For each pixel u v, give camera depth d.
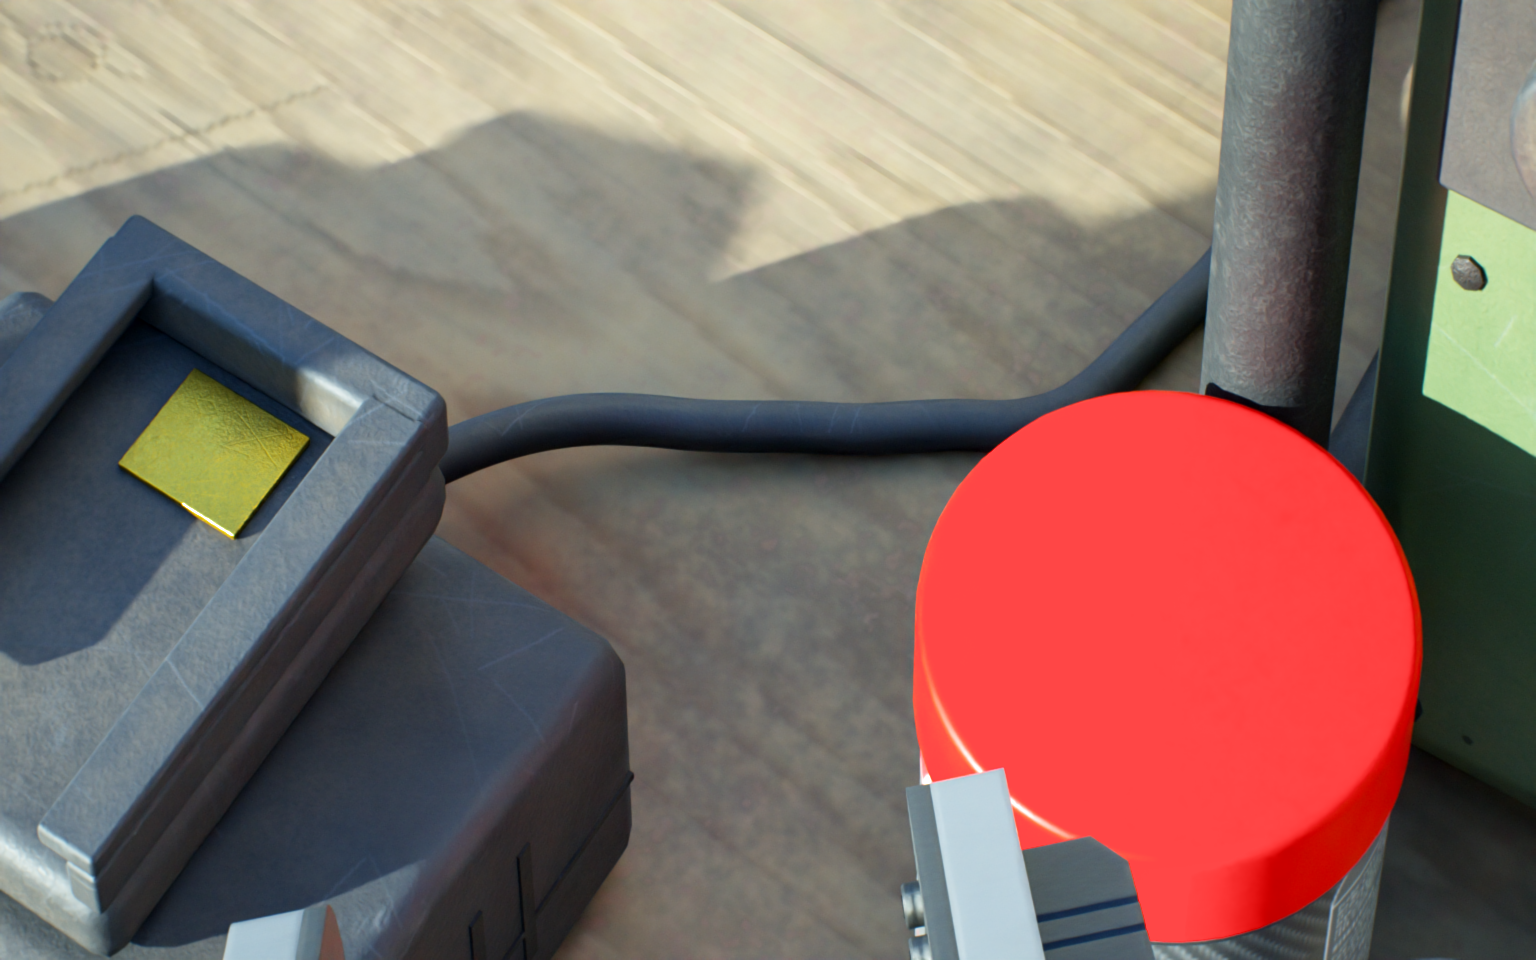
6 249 0.801
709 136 0.815
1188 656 0.620
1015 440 0.643
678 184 0.808
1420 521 0.676
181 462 0.675
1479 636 0.683
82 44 0.831
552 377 0.781
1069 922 0.266
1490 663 0.686
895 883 0.717
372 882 0.648
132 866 0.629
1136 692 0.616
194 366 0.688
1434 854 0.719
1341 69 0.604
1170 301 0.780
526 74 0.825
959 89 0.822
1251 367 0.645
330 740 0.665
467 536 0.760
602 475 0.768
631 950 0.710
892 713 0.737
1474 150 0.620
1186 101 0.820
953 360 0.783
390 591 0.686
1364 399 0.750
